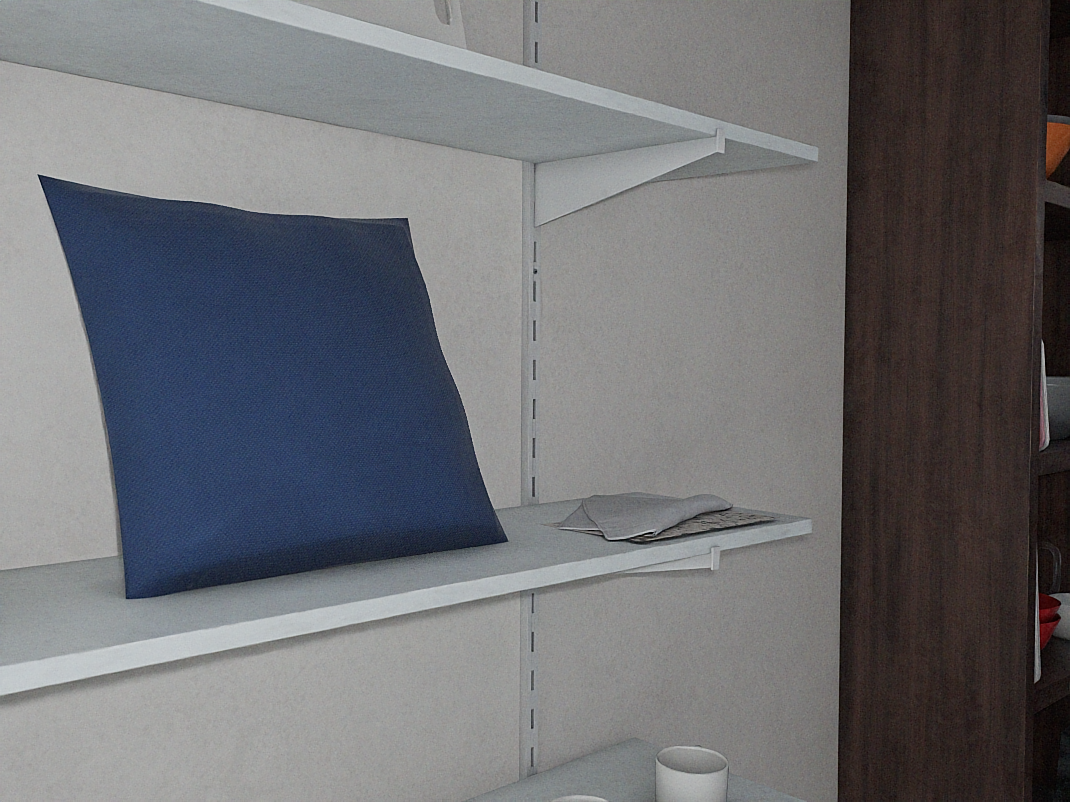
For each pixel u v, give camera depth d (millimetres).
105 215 913
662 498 1427
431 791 1268
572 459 1422
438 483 1003
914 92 1802
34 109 931
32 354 936
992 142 1710
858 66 1875
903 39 1814
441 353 1101
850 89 1887
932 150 1781
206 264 926
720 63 1625
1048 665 1885
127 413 861
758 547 1737
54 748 960
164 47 840
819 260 1842
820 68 1825
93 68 914
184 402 867
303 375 933
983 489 1732
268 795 1114
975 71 1727
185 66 898
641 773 1375
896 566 1843
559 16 1380
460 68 883
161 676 1028
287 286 963
